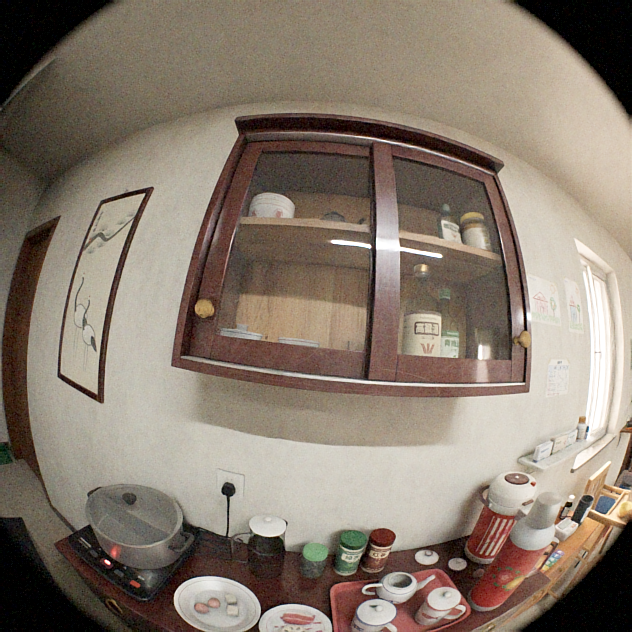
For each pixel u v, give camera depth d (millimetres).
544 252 635
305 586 313
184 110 779
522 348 337
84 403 565
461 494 495
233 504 513
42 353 602
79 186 786
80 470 506
